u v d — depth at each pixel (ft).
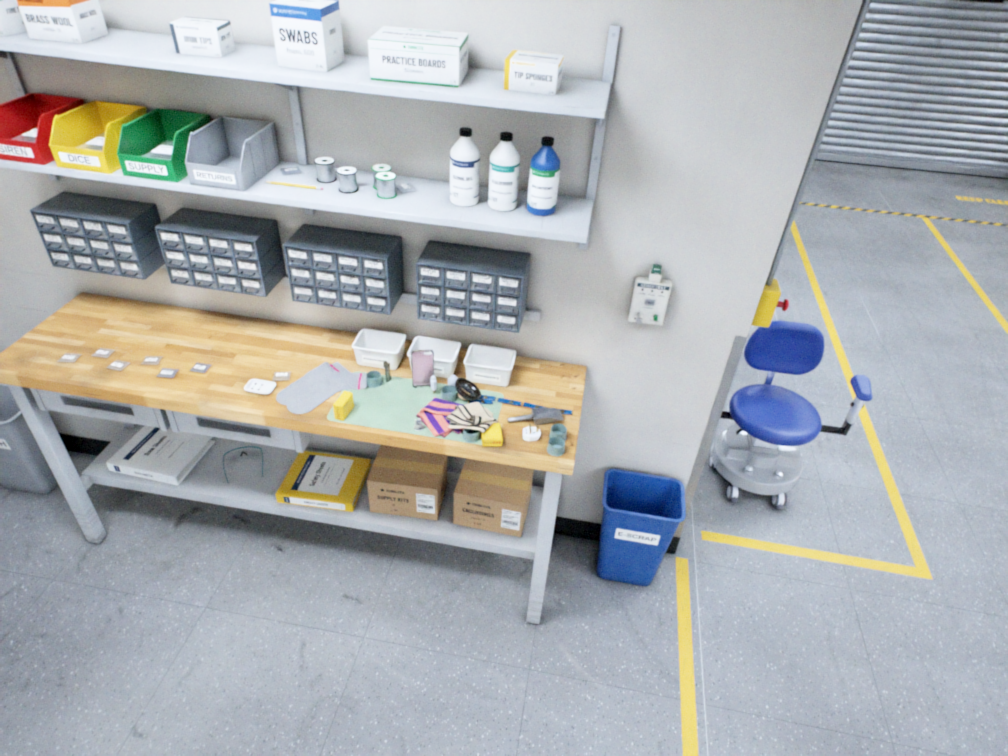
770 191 6.233
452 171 6.094
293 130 6.675
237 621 8.299
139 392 6.999
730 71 5.698
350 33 6.039
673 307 7.125
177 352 7.560
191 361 7.446
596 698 7.774
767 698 7.888
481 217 6.090
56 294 8.525
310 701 7.584
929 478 10.879
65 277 8.331
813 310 14.784
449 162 6.593
